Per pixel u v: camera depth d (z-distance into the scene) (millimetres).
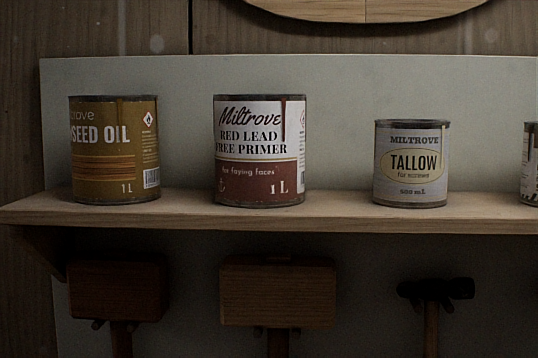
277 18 781
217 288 824
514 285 787
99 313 770
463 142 763
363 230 621
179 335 840
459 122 760
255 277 743
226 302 751
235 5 783
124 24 799
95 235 828
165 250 822
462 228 611
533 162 658
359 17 754
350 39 777
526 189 672
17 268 870
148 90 789
